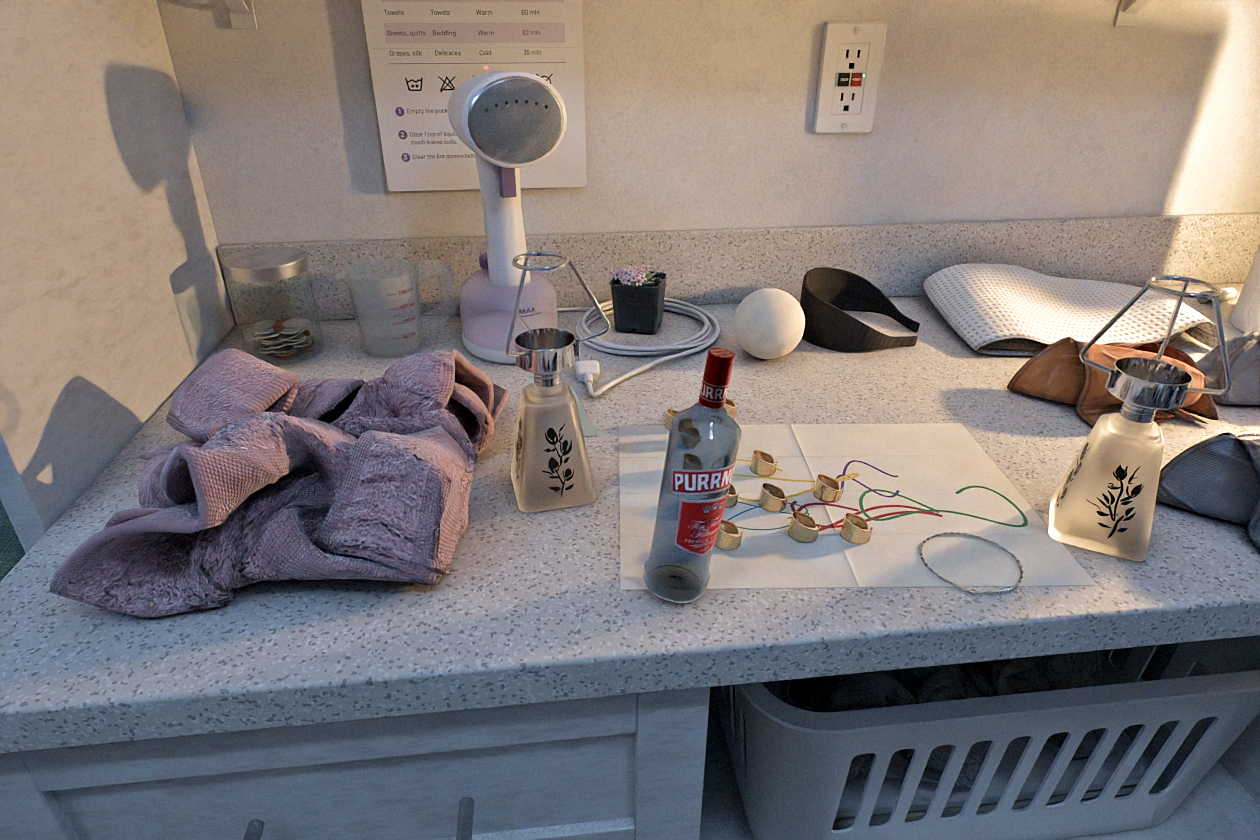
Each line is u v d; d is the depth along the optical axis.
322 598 0.462
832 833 0.708
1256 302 0.826
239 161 0.802
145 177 0.688
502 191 0.713
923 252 0.925
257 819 0.467
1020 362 0.773
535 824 0.514
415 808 0.492
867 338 0.784
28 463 0.513
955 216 0.925
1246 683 0.633
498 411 0.645
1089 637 0.458
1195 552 0.501
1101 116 0.888
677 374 0.747
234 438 0.442
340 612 0.451
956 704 0.614
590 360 0.743
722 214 0.890
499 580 0.477
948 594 0.465
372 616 0.448
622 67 0.804
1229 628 0.470
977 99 0.863
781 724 0.628
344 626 0.441
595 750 0.486
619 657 0.421
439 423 0.524
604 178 0.855
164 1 0.729
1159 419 0.656
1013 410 0.680
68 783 0.435
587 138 0.833
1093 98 0.878
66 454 0.554
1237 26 0.859
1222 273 0.988
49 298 0.544
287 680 0.406
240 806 0.472
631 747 0.489
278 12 0.744
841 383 0.729
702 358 0.782
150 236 0.691
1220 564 0.490
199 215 0.794
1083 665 0.841
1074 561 0.493
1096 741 0.798
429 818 0.498
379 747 0.451
